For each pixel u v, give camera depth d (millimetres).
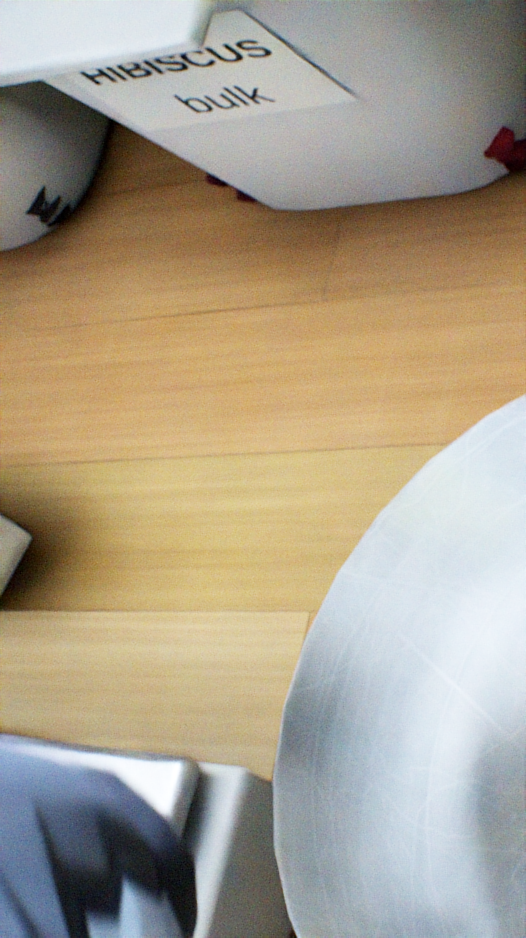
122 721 545
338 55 486
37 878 71
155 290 604
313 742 441
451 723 461
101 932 72
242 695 527
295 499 543
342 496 535
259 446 557
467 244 546
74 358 611
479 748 461
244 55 490
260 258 586
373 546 447
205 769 477
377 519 446
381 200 561
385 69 494
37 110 609
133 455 582
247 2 467
